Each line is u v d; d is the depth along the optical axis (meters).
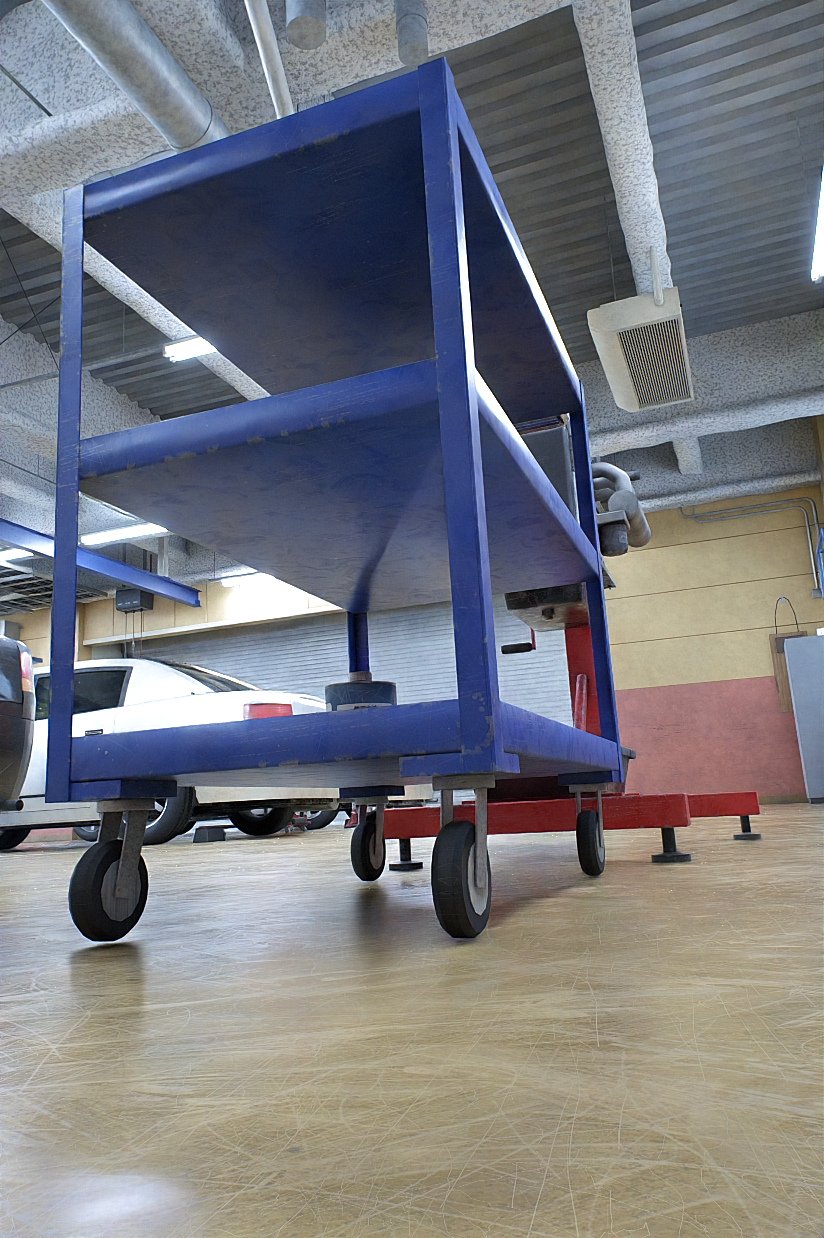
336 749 0.824
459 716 0.786
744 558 11.274
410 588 1.556
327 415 0.895
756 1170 0.278
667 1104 0.340
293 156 0.979
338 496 1.090
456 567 0.813
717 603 11.288
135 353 7.098
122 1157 0.318
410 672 13.728
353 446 0.946
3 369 8.368
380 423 0.894
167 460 0.959
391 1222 0.255
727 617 11.215
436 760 0.790
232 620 13.777
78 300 1.042
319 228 1.098
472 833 0.800
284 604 13.516
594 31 4.908
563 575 1.525
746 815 2.386
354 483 1.051
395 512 1.159
